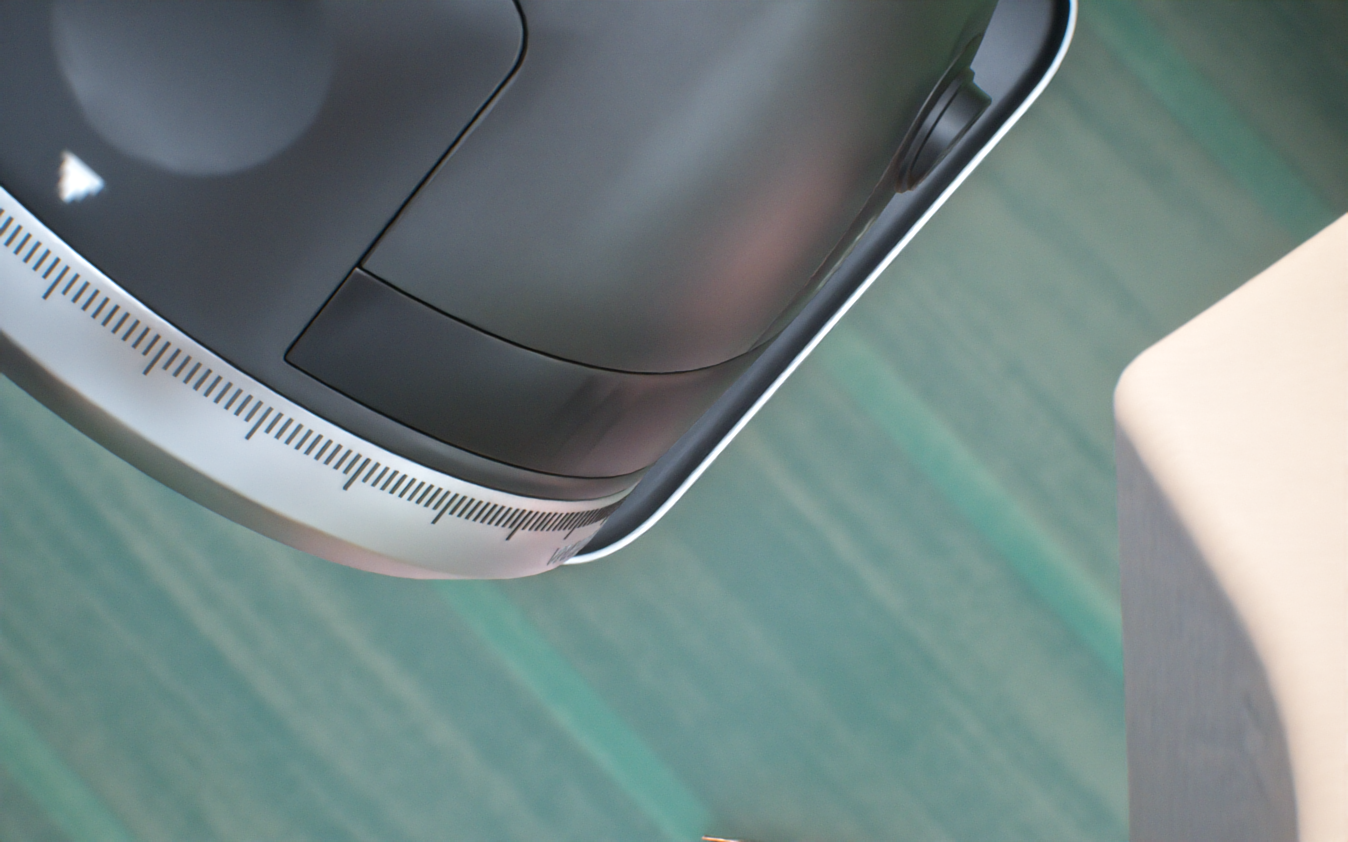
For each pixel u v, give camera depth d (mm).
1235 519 61
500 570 173
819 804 340
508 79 155
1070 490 341
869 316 342
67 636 343
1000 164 342
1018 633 340
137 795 342
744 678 341
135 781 342
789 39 159
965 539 341
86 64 157
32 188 159
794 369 336
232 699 342
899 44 164
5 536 343
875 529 341
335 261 158
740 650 341
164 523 343
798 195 165
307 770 341
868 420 341
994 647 340
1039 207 342
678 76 157
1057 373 341
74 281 159
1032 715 340
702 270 164
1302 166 341
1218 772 61
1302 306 77
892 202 335
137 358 160
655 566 341
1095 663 340
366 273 159
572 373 165
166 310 159
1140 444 67
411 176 157
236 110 156
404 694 341
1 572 343
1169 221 342
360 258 158
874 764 340
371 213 157
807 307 334
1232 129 342
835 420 342
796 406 342
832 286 335
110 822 342
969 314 342
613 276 162
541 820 341
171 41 157
